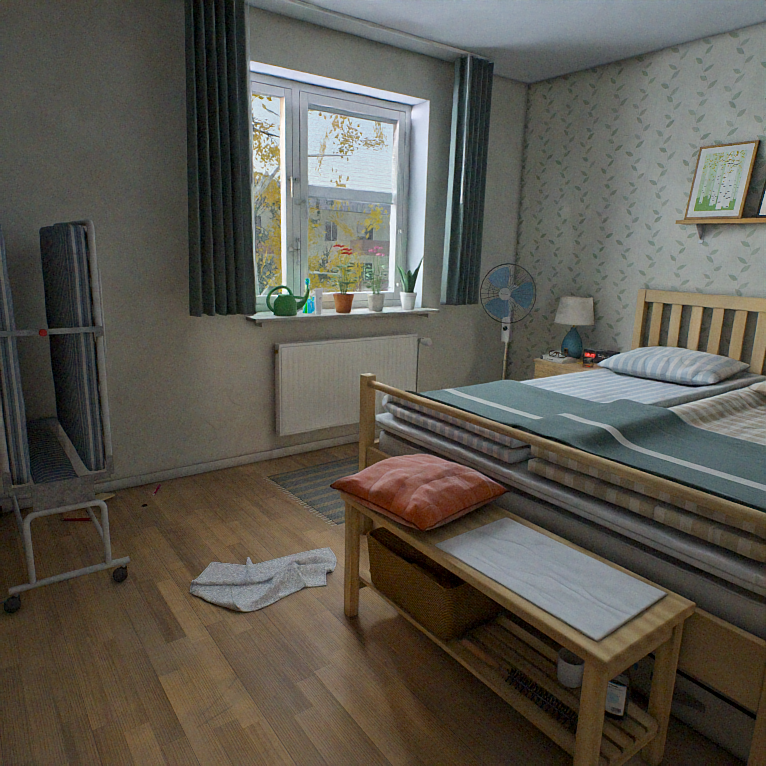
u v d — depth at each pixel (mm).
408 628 1956
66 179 2601
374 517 1785
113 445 2938
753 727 1427
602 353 3686
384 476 1799
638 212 3581
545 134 4064
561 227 4040
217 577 2216
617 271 3736
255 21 2950
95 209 2690
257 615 2002
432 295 3986
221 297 2867
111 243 2757
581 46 3355
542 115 4067
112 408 2901
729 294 3212
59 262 2052
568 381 2950
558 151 3994
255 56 2983
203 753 1454
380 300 3632
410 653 1835
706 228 3272
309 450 3623
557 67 3745
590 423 2024
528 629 1969
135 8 2631
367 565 2338
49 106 2513
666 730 1448
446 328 4121
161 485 3051
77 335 1984
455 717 1589
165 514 2727
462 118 3553
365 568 2315
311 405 3461
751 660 1308
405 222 3956
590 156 3803
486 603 1739
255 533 2571
